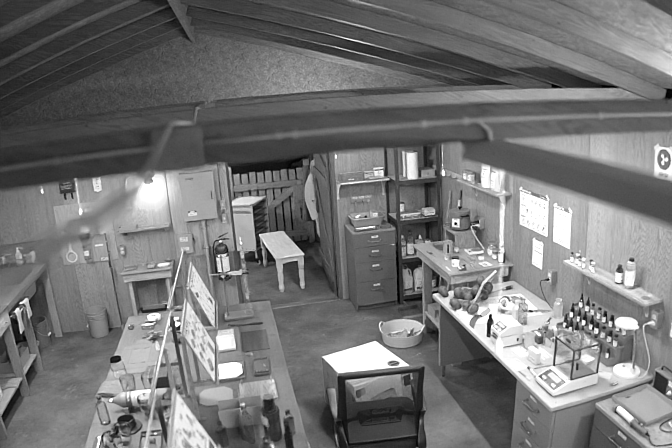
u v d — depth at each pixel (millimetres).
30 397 4431
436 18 2363
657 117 1375
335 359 4148
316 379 4717
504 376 4515
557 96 2620
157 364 2820
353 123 1201
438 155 5879
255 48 5678
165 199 5748
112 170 1112
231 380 3042
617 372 2960
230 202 5922
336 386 4035
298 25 3404
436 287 6361
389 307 6148
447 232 5273
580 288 3625
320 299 6493
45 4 1988
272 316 3908
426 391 4406
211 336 3629
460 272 4482
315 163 7162
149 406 2417
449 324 4496
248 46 5657
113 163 1109
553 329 3468
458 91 2504
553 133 1313
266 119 1159
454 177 5571
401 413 3076
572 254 3688
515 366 3212
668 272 2735
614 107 1336
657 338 2853
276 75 5794
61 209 5516
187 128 1090
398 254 6057
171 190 5741
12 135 2117
